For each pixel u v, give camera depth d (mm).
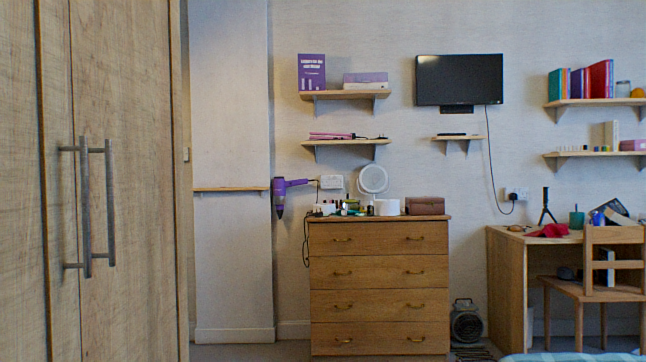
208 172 2735
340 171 2782
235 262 2751
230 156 2730
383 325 2353
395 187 2781
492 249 2676
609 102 2566
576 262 2733
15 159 593
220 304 2761
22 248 604
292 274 2808
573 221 2515
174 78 1201
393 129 2769
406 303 2347
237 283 2755
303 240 2800
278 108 2775
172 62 1188
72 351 703
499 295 2579
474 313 2607
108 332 834
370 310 2351
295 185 2725
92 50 780
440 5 2740
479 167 2769
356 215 2360
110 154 755
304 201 2792
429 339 2352
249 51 2707
